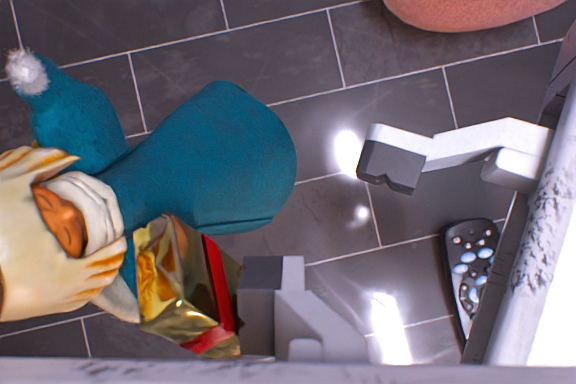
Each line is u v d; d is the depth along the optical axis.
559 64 0.148
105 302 0.129
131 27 0.504
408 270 0.506
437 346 0.506
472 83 0.510
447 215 0.508
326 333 0.090
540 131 0.129
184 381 0.069
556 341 0.115
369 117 0.507
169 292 0.102
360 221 0.506
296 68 0.506
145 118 0.503
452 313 0.507
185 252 0.111
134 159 0.150
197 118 0.187
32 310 0.098
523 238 0.124
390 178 0.136
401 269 0.506
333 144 0.506
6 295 0.090
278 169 0.218
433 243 0.507
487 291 0.147
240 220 0.209
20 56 0.114
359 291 0.505
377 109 0.508
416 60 0.509
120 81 0.503
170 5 0.505
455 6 0.429
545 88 0.511
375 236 0.506
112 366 0.072
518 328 0.117
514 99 0.510
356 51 0.508
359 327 0.505
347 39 0.508
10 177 0.096
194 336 0.110
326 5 0.508
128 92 0.503
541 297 0.117
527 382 0.069
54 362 0.073
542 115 0.150
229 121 0.203
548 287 0.117
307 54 0.507
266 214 0.231
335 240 0.505
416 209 0.507
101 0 0.503
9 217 0.090
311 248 0.505
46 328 0.499
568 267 0.116
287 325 0.102
